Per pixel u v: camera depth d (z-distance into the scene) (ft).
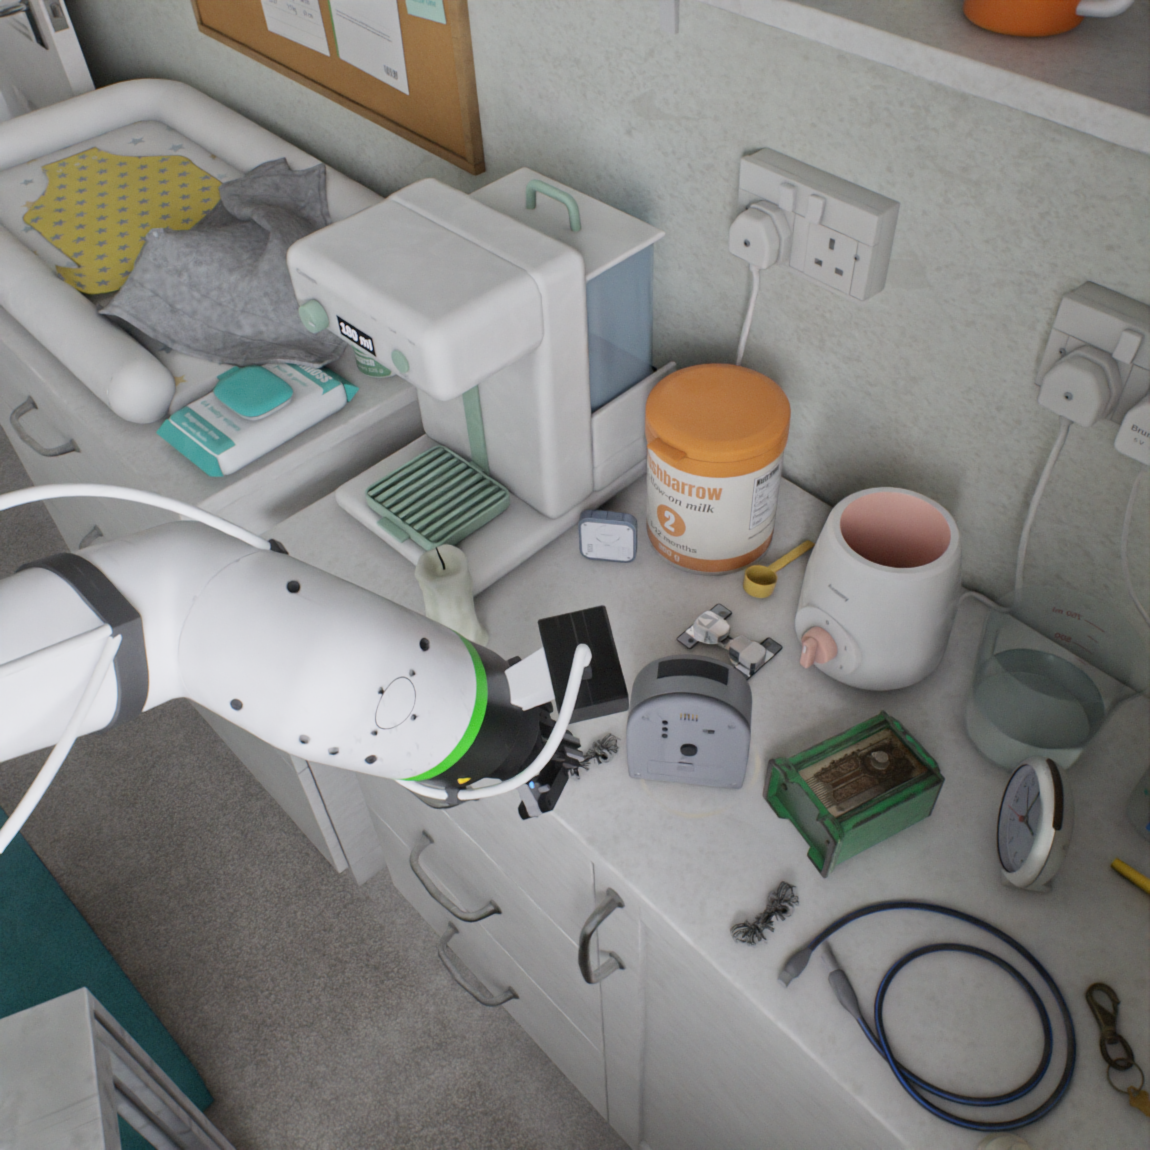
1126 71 1.862
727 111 3.245
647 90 3.439
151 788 6.330
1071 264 2.697
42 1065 3.068
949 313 3.043
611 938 3.317
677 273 3.795
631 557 3.570
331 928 5.713
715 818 2.945
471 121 4.130
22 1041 3.115
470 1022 5.359
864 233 2.973
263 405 3.799
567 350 3.168
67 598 1.978
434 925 5.368
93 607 1.973
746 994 2.624
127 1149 4.989
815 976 2.645
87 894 5.890
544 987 4.325
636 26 3.332
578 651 2.175
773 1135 3.257
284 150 4.926
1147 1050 2.503
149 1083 3.532
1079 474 3.008
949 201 2.855
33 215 4.859
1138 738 3.071
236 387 3.870
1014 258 2.804
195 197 4.925
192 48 5.652
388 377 4.158
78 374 4.016
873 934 2.711
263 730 1.994
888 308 3.192
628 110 3.549
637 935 3.116
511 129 4.052
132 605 2.012
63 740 1.877
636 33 3.347
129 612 1.998
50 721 1.946
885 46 2.022
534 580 3.557
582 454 3.496
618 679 2.298
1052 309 2.801
